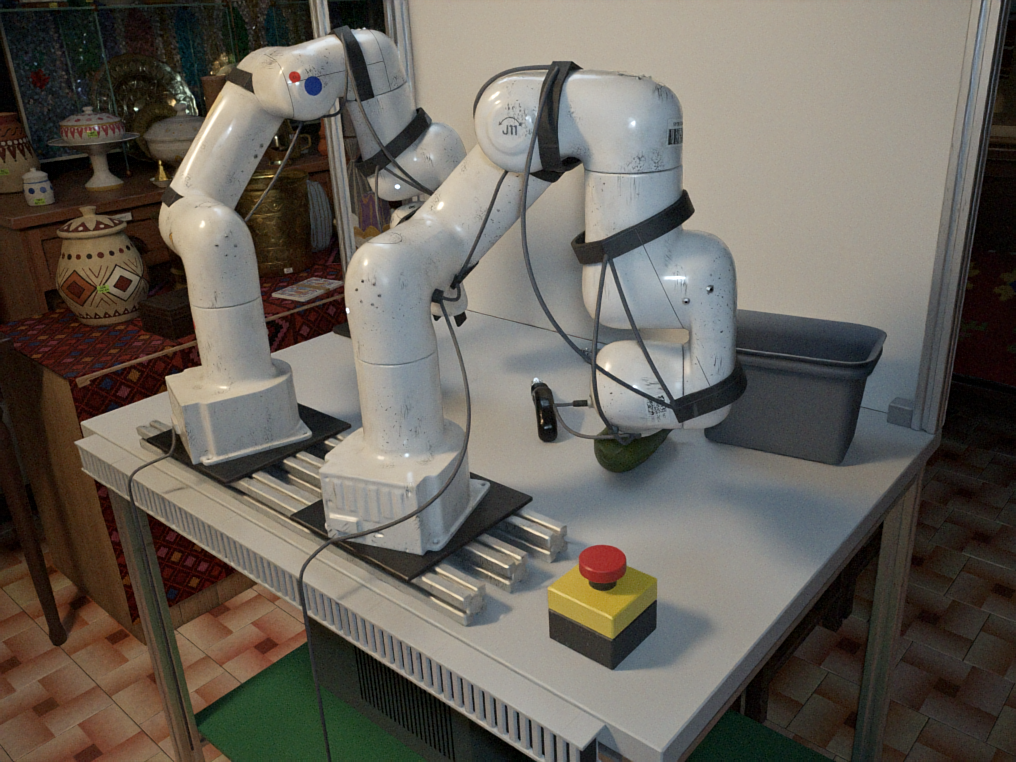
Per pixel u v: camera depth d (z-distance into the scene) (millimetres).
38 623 2071
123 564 1886
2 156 2328
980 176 973
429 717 1305
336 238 2697
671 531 906
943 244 1000
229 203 1080
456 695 745
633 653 739
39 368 1860
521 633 768
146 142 2445
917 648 1867
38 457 2070
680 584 823
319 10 1310
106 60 2683
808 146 1096
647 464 1039
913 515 1125
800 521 913
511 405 1210
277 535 934
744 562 851
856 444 1064
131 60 2733
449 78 1452
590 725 671
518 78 678
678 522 921
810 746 1635
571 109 665
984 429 2776
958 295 1014
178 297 1947
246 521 964
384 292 774
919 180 1024
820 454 1015
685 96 1184
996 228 2775
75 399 1729
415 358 808
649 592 739
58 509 2095
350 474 818
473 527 862
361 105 947
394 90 1020
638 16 1192
